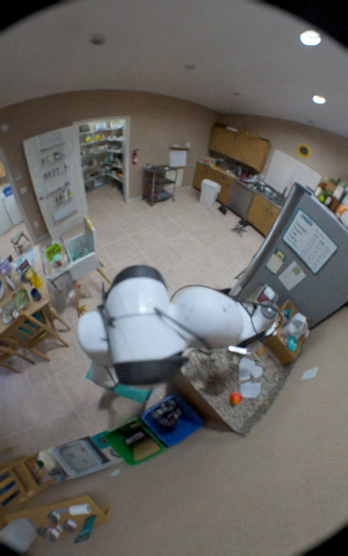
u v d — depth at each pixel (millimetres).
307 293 827
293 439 255
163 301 264
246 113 1720
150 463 698
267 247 1012
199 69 583
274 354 867
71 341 1672
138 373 197
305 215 620
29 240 2520
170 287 2208
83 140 2526
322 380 385
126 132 1916
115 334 233
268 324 433
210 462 450
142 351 211
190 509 174
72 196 2296
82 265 1446
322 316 739
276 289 1088
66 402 1247
